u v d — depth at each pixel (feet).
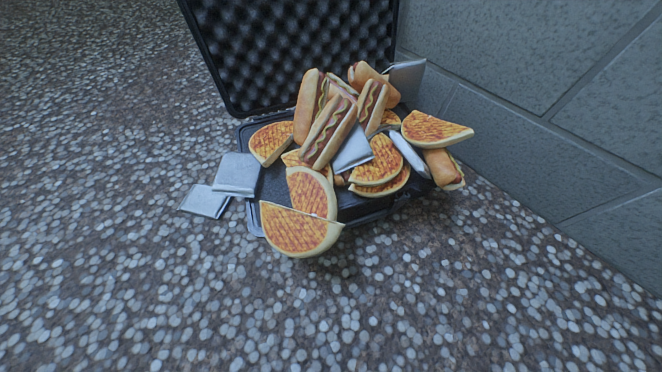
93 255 1.624
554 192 1.602
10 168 2.062
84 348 1.324
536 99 1.382
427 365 1.279
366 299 1.465
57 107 2.541
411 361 1.289
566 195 1.552
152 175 2.017
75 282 1.524
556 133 1.404
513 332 1.365
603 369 1.269
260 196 1.438
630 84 1.067
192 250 1.643
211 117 2.445
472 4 1.368
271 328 1.378
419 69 1.606
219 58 1.528
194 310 1.431
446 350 1.317
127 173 2.029
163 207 1.838
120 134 2.303
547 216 1.740
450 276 1.543
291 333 1.363
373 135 1.496
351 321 1.397
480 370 1.267
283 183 1.492
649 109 1.064
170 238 1.693
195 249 1.647
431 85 1.891
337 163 1.317
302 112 1.312
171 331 1.370
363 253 1.630
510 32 1.302
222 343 1.336
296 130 1.333
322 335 1.358
